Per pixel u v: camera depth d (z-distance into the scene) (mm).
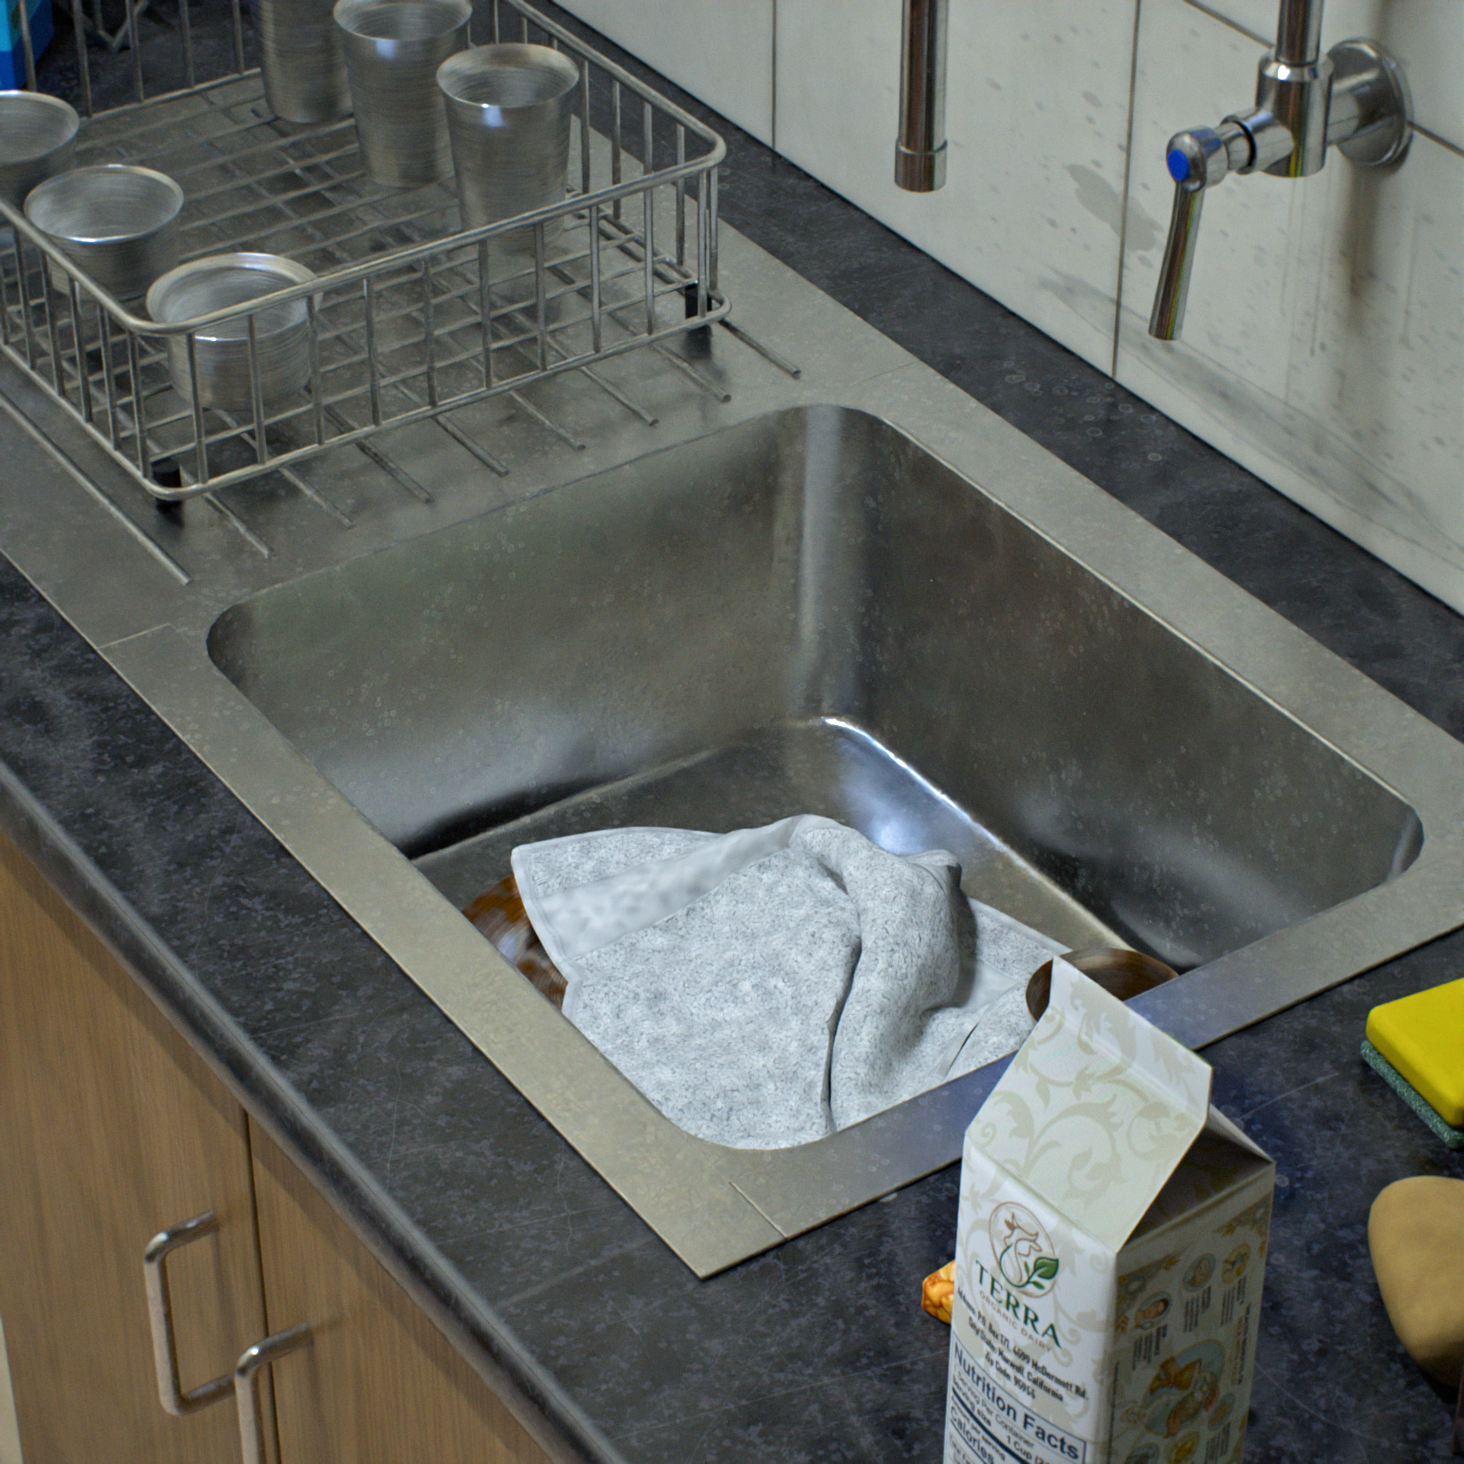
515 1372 1418
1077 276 1967
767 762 2010
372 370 1868
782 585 1995
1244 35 1792
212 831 1672
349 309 2027
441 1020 1570
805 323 2013
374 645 1866
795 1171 1492
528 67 2018
